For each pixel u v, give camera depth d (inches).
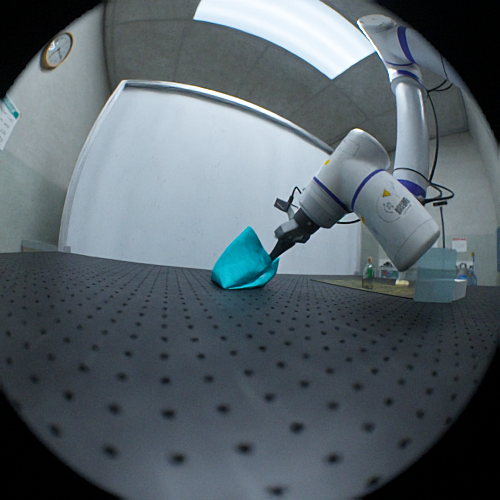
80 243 19.90
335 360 3.81
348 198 9.52
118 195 22.79
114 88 33.94
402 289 15.53
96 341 3.14
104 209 21.71
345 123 49.73
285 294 13.67
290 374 3.39
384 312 7.81
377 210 7.37
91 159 20.01
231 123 30.47
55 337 2.26
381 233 7.46
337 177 9.63
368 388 2.24
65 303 4.30
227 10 11.80
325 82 33.43
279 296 12.77
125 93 20.94
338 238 42.85
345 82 30.17
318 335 5.72
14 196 11.27
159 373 2.89
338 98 38.39
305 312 8.82
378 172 7.37
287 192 35.44
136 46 18.76
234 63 32.37
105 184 21.49
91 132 18.27
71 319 3.52
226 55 29.08
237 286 14.82
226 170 30.02
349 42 14.20
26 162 12.26
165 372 2.98
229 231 30.23
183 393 2.44
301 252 36.95
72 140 28.06
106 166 21.27
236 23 16.68
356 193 8.59
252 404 2.36
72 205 18.93
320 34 15.52
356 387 2.52
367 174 7.81
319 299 12.18
